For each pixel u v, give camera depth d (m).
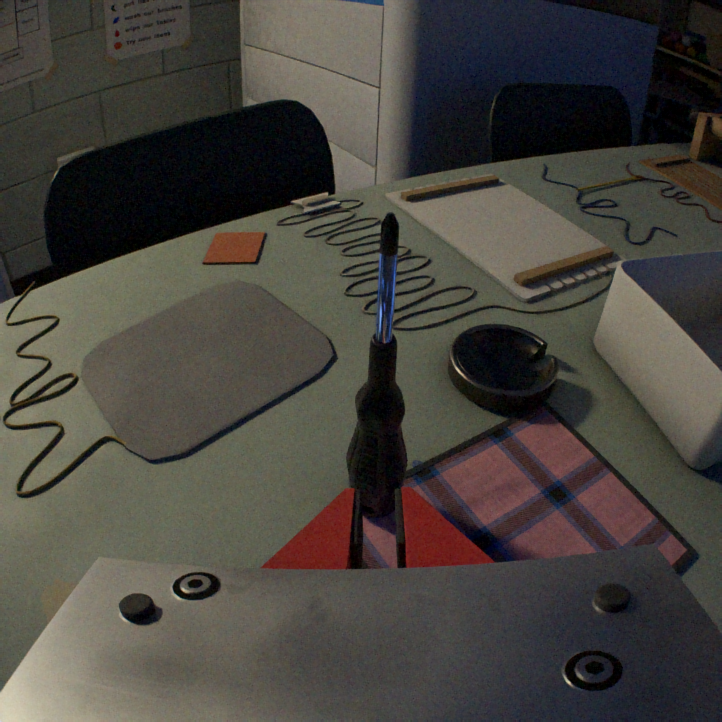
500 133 0.693
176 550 0.257
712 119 0.692
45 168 1.318
